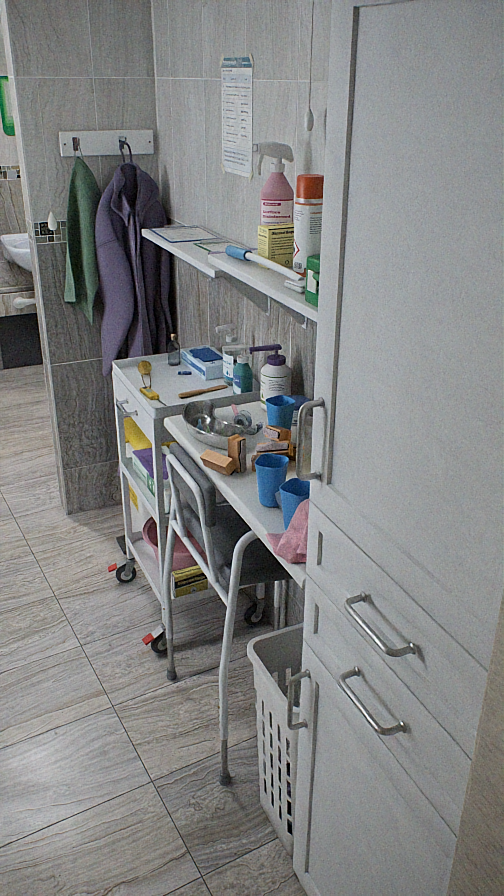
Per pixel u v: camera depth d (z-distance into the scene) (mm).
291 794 1692
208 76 2226
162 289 2805
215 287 2476
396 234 938
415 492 1002
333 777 1421
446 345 888
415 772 1121
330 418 1165
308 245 1604
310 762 1494
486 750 831
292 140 1843
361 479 1125
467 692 975
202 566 1888
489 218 787
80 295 2815
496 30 733
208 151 2327
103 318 2813
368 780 1287
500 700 792
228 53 2078
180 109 2475
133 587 2738
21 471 3528
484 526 884
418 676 1065
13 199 4359
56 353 2878
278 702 1586
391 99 899
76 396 2982
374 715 1208
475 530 901
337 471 1189
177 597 2365
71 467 3097
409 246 918
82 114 2579
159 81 2606
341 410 1143
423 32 827
